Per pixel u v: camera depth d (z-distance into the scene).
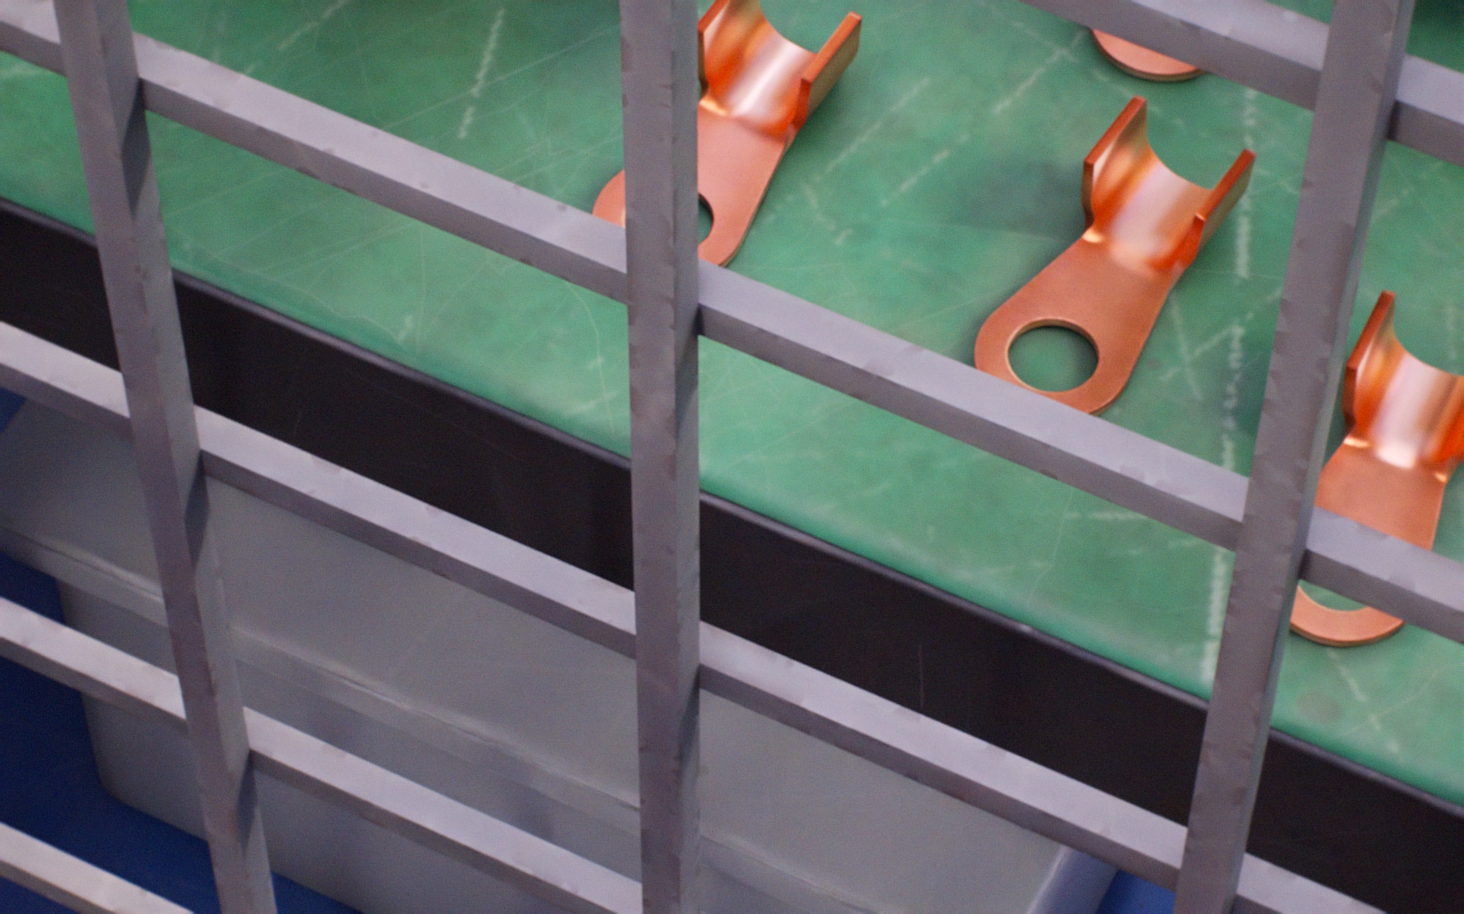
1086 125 0.507
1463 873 0.461
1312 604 0.464
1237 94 0.510
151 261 0.351
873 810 1.034
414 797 0.413
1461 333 0.488
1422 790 0.454
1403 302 0.491
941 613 0.471
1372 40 0.260
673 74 0.296
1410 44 0.514
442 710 1.051
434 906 1.163
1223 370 0.485
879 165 0.503
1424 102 0.269
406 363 0.487
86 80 0.332
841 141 0.505
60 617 1.253
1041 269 0.494
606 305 0.490
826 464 0.477
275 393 0.504
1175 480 0.313
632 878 1.095
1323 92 0.265
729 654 0.364
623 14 0.293
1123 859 0.354
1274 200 0.500
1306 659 0.462
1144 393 0.483
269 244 0.495
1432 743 0.455
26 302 0.516
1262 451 0.296
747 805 1.035
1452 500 0.474
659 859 0.384
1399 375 0.481
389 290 0.491
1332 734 0.457
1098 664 0.464
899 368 0.319
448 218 0.330
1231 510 0.311
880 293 0.491
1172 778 0.474
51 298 0.512
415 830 0.413
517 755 1.049
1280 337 0.286
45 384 0.381
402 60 0.512
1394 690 0.459
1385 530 0.469
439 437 0.494
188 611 0.392
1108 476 0.314
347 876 1.175
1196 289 0.492
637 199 0.309
